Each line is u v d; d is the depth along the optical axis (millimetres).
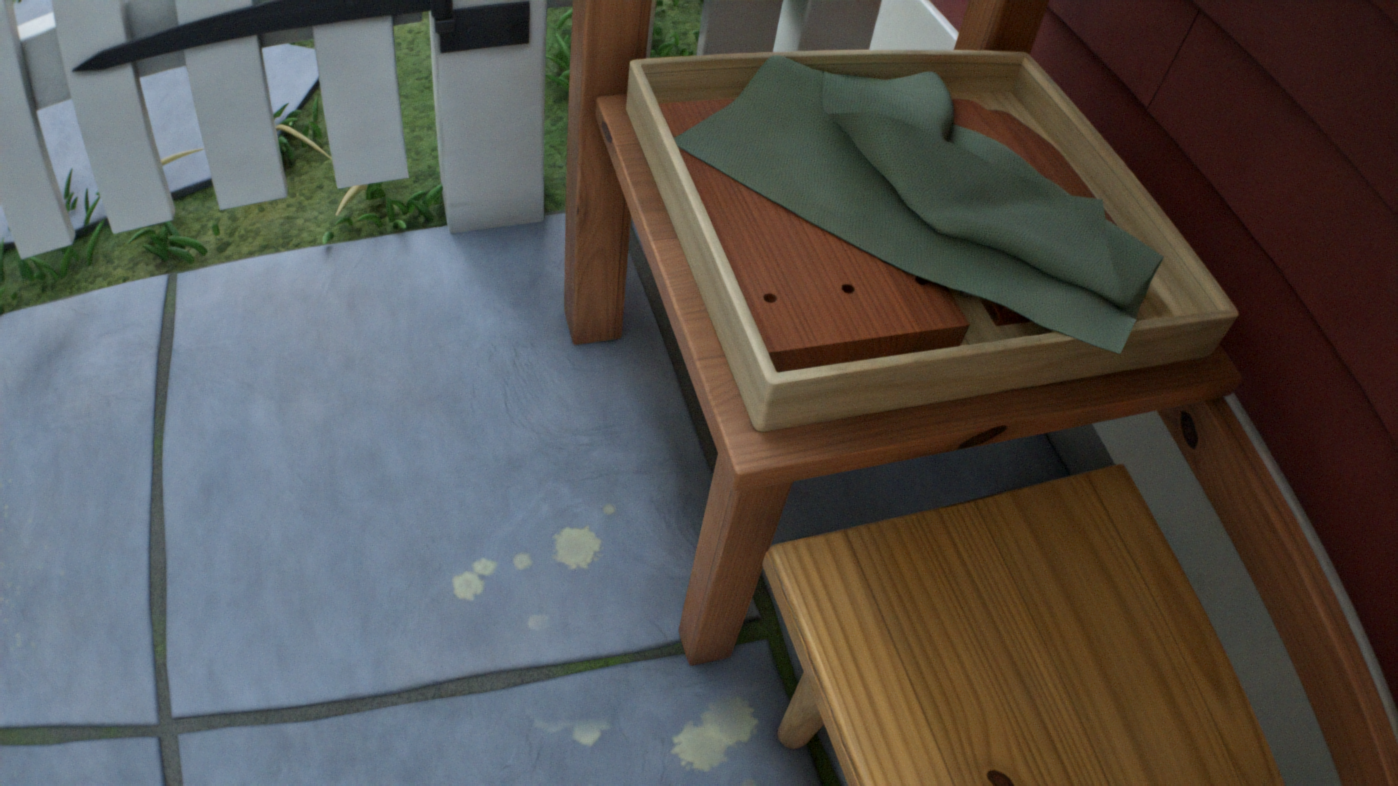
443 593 680
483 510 725
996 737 437
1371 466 495
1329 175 487
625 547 721
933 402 493
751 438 469
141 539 668
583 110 630
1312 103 477
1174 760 435
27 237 709
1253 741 443
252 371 774
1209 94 570
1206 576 648
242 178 763
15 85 579
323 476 724
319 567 678
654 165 567
